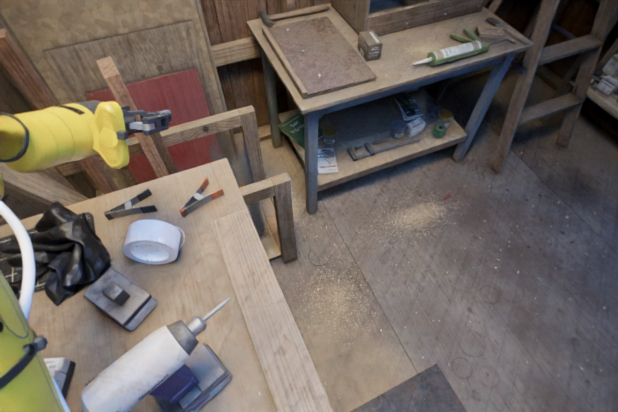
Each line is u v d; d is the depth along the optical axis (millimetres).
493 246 1860
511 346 1583
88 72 1475
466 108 2455
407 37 1584
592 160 2195
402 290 1725
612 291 1727
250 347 725
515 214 1972
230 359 712
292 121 2020
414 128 1924
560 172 2141
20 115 436
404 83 1421
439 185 2082
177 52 1557
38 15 1294
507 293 1719
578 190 2066
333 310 1669
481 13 1700
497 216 1964
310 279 1754
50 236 774
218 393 678
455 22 1655
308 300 1695
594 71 2039
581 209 1992
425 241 1875
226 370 653
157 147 1331
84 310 765
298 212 1973
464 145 2063
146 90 1605
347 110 2106
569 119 2127
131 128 578
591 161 2191
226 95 2020
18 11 1264
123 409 462
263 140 2270
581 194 2050
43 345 181
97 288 738
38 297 781
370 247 1854
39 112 460
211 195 909
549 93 2547
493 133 2321
